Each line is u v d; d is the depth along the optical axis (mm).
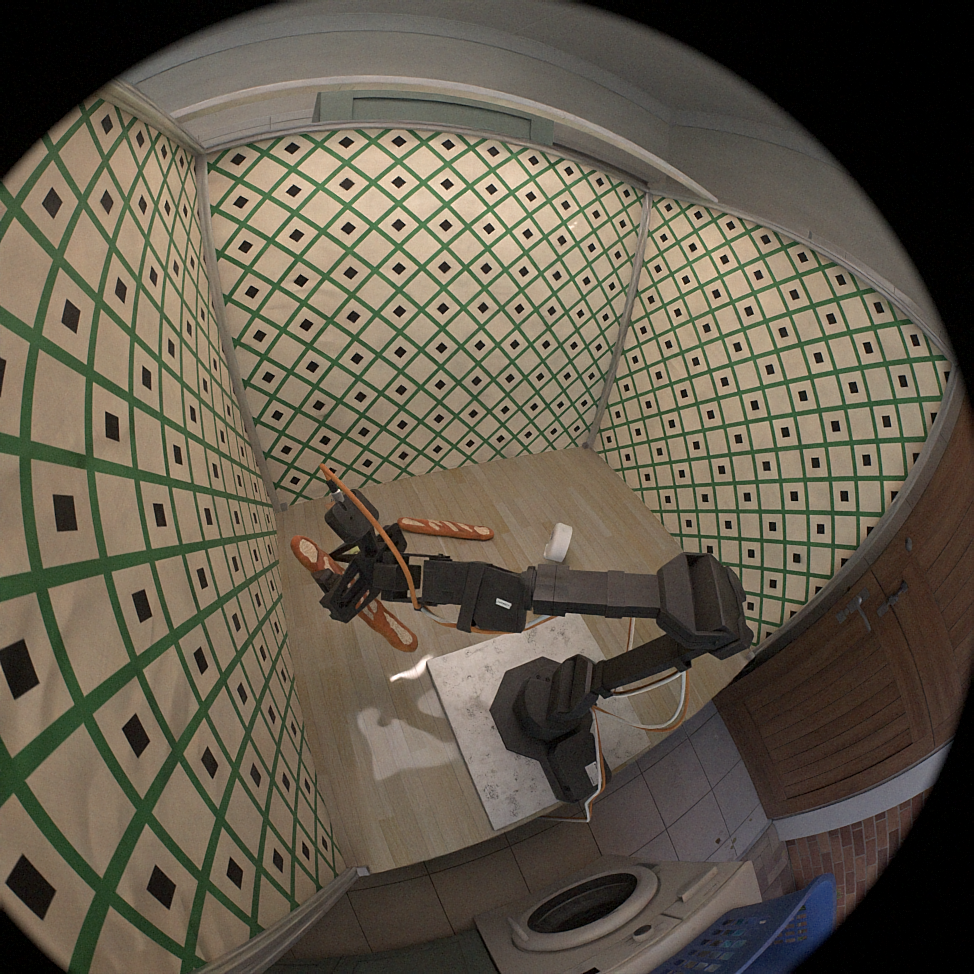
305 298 595
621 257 674
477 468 1104
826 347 296
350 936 748
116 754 125
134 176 120
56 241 69
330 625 755
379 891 906
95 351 162
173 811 150
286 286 560
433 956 584
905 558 331
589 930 417
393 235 545
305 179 392
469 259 628
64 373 127
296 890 241
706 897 308
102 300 155
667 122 482
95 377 167
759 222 272
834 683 641
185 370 375
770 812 818
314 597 799
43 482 115
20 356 78
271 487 898
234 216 399
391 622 523
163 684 212
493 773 547
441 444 1018
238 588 484
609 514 992
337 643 728
